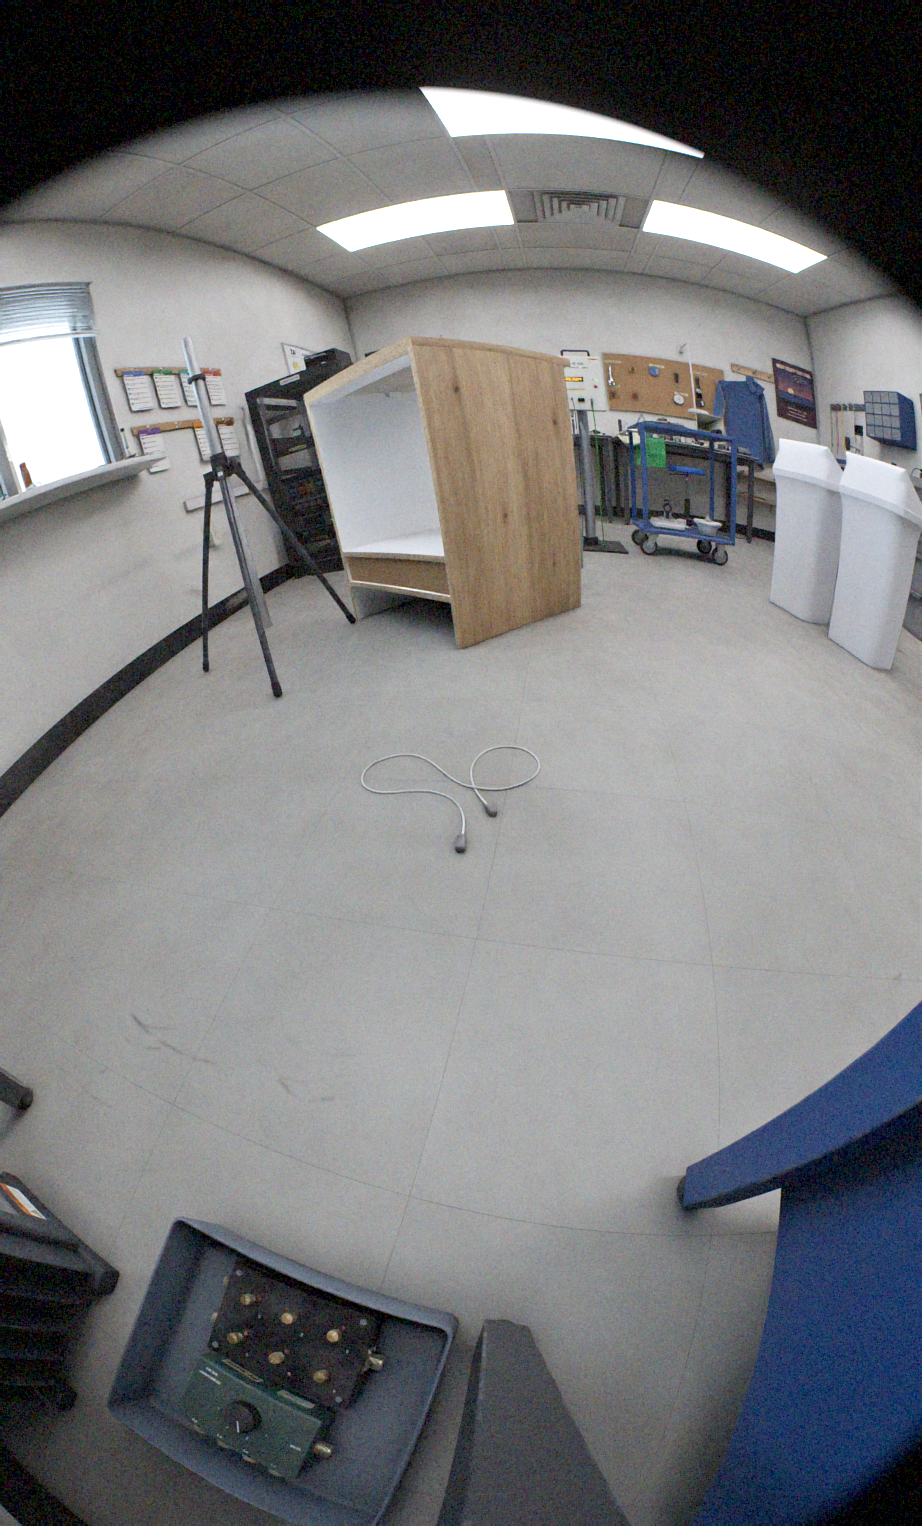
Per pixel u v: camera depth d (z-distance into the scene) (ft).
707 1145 1.147
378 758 2.907
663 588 4.824
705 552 6.504
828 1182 0.540
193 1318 1.007
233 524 3.257
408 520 4.681
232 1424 0.637
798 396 4.755
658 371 6.435
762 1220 0.912
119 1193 1.340
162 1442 0.555
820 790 2.041
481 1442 0.233
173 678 5.210
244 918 2.195
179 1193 1.340
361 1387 0.833
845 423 3.909
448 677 3.556
